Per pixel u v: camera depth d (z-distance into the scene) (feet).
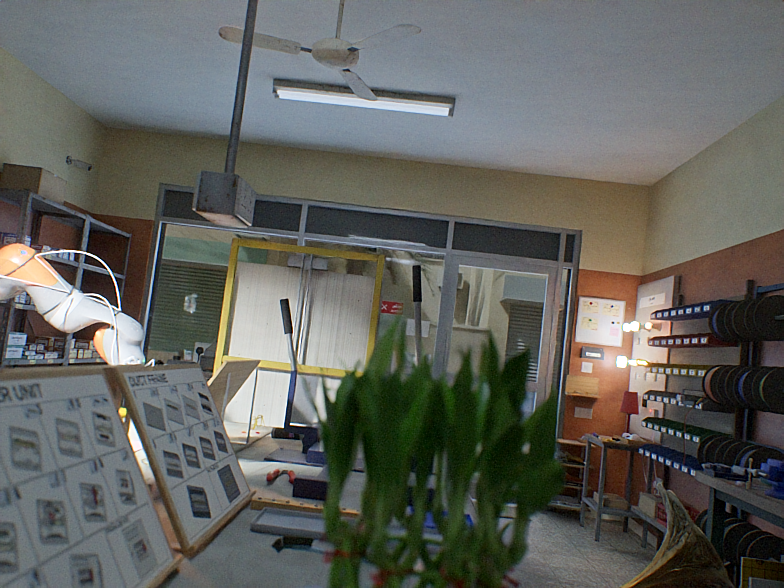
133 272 19.972
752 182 13.652
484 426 1.777
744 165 14.081
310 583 3.391
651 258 18.966
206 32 13.101
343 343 9.933
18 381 2.705
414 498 1.791
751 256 13.337
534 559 14.091
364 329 9.943
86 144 19.304
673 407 15.878
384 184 19.994
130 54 14.634
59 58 15.366
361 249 57.712
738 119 14.245
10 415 2.561
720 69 12.133
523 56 12.513
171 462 3.835
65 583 2.463
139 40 13.853
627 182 19.685
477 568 1.776
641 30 11.105
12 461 2.459
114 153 20.296
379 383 1.806
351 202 19.975
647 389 17.700
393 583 1.696
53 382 2.960
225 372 6.427
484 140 17.468
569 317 19.630
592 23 11.063
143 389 3.881
